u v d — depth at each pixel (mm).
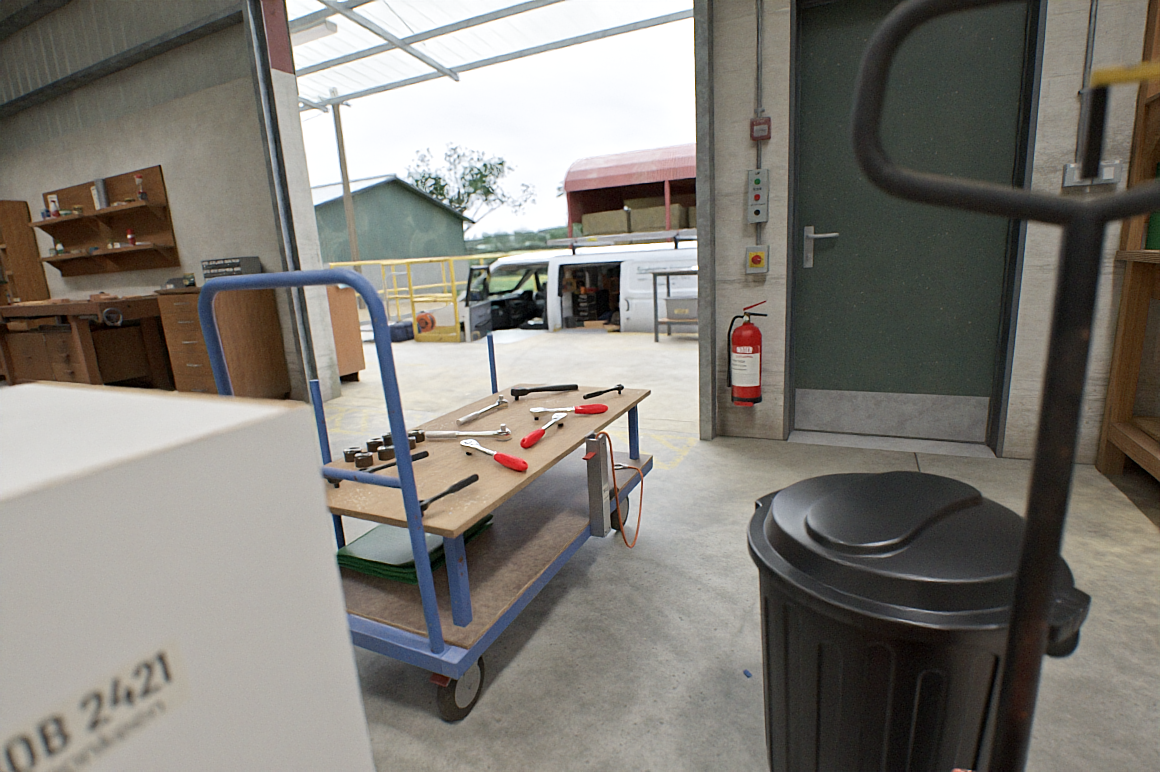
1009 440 2522
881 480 970
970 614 734
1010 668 602
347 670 612
